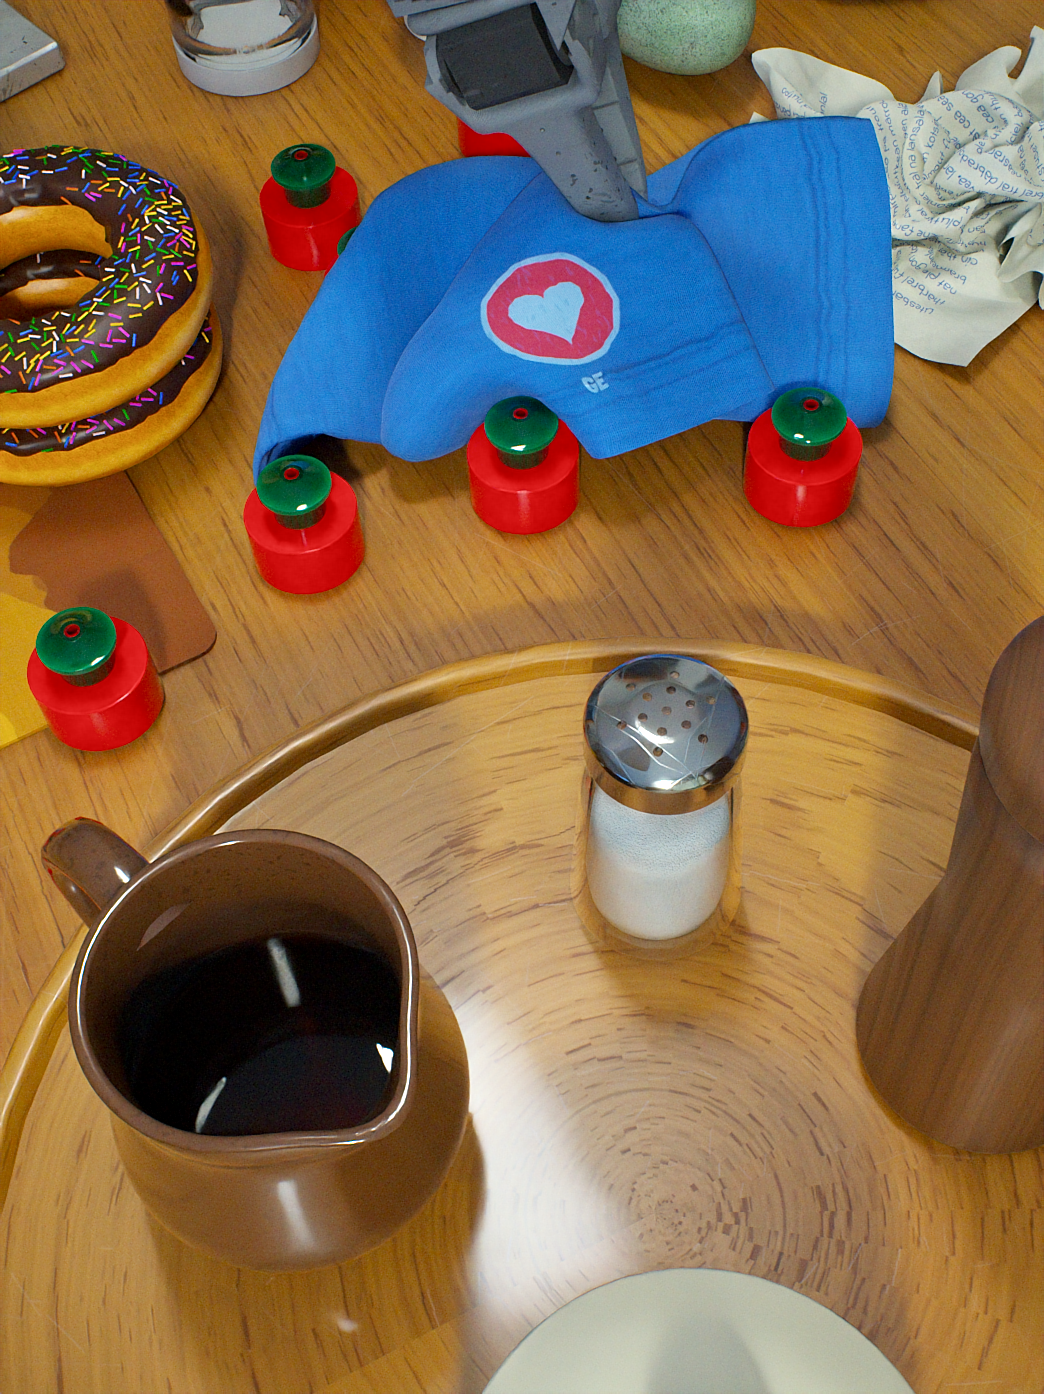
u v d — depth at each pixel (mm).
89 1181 377
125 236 497
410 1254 365
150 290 482
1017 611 487
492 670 442
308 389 511
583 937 404
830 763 428
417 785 430
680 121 615
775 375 510
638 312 498
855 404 515
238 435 539
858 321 519
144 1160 316
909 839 415
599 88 462
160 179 513
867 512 510
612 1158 374
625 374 493
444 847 419
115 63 649
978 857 289
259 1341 356
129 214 501
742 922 404
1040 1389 344
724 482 519
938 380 538
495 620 494
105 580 507
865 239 530
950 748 428
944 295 557
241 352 560
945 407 532
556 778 429
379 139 617
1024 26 636
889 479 517
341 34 653
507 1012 394
